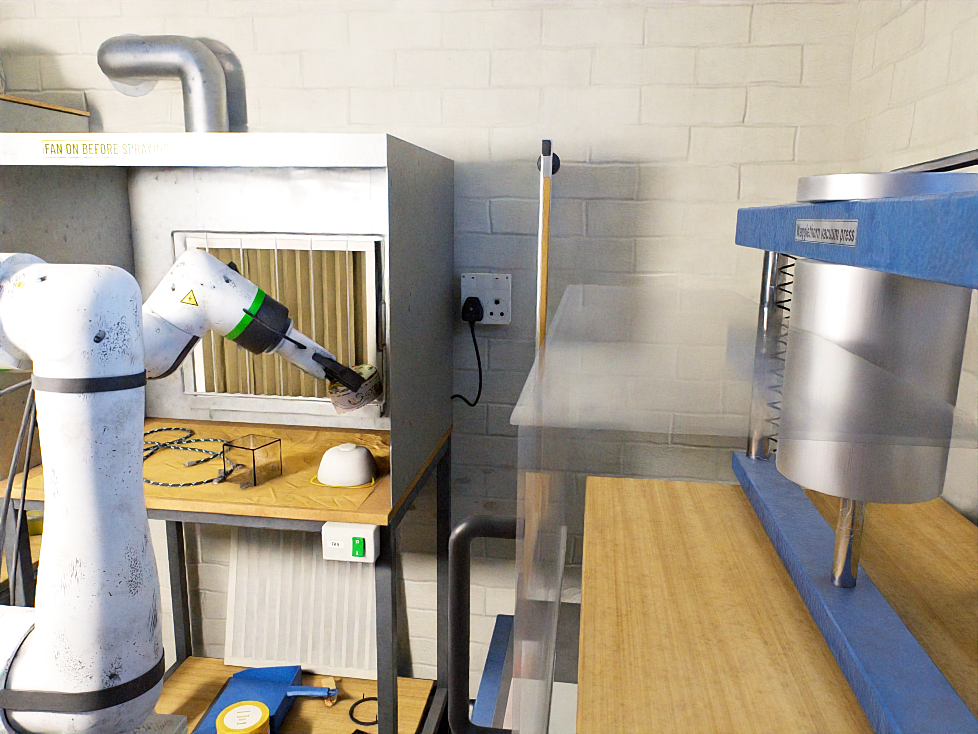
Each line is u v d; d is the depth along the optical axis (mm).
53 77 1860
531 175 1744
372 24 1726
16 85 1877
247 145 1209
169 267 1780
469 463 1909
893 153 1357
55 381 732
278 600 2001
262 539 2007
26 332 735
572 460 1868
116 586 770
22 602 1448
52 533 759
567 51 1678
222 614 2104
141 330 789
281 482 1425
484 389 1864
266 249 1724
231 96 1806
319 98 1777
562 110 1705
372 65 1745
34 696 762
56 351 730
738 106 1651
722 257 1720
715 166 1683
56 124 1704
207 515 1352
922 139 1238
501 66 1705
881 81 1431
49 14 1829
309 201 1700
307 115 1789
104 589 762
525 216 1764
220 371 1797
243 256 1739
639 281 1757
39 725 776
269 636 1998
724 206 1697
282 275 1734
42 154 1261
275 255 1690
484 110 1729
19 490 1374
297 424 1815
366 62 1745
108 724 780
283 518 1332
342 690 1911
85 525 756
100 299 737
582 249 1761
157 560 2098
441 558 1883
